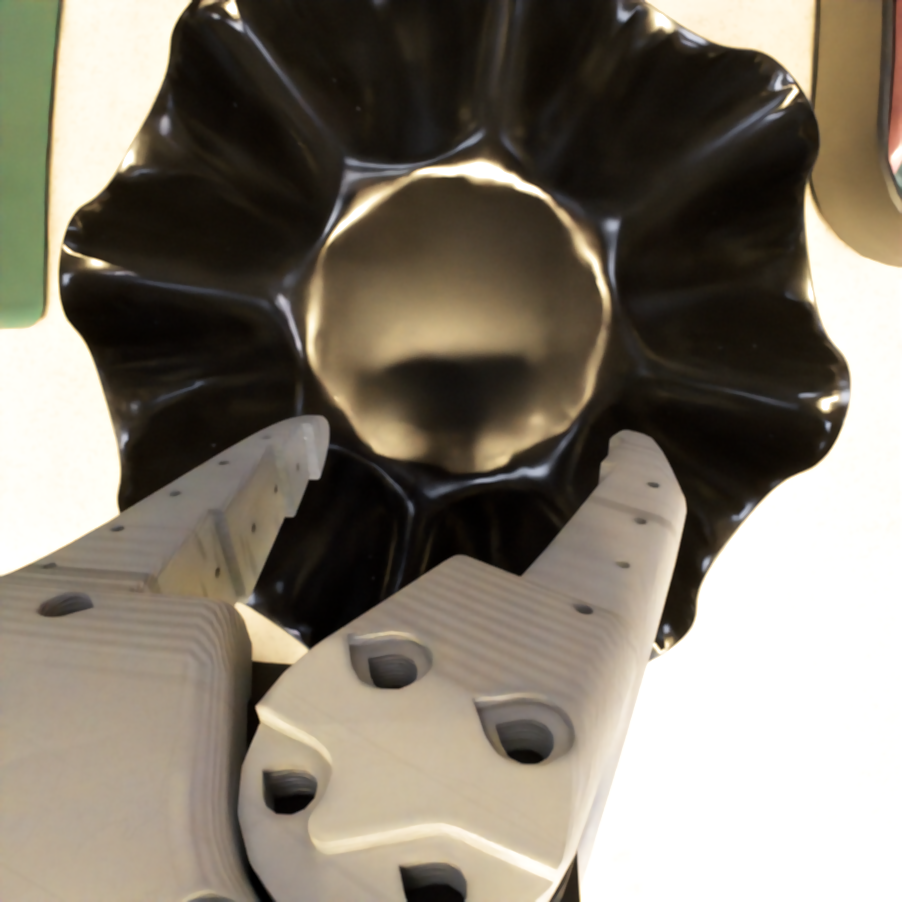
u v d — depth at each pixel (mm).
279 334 184
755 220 130
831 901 226
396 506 190
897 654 201
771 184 129
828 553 195
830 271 177
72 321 137
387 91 148
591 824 56
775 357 145
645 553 70
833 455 189
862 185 142
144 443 142
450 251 182
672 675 207
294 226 172
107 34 174
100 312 145
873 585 197
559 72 140
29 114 169
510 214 179
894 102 154
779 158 131
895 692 204
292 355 188
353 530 174
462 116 164
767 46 165
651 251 164
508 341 186
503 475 194
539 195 177
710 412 161
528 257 181
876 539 193
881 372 182
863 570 196
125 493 147
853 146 141
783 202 123
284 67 147
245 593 87
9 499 208
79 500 206
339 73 144
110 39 175
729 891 226
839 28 145
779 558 196
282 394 184
